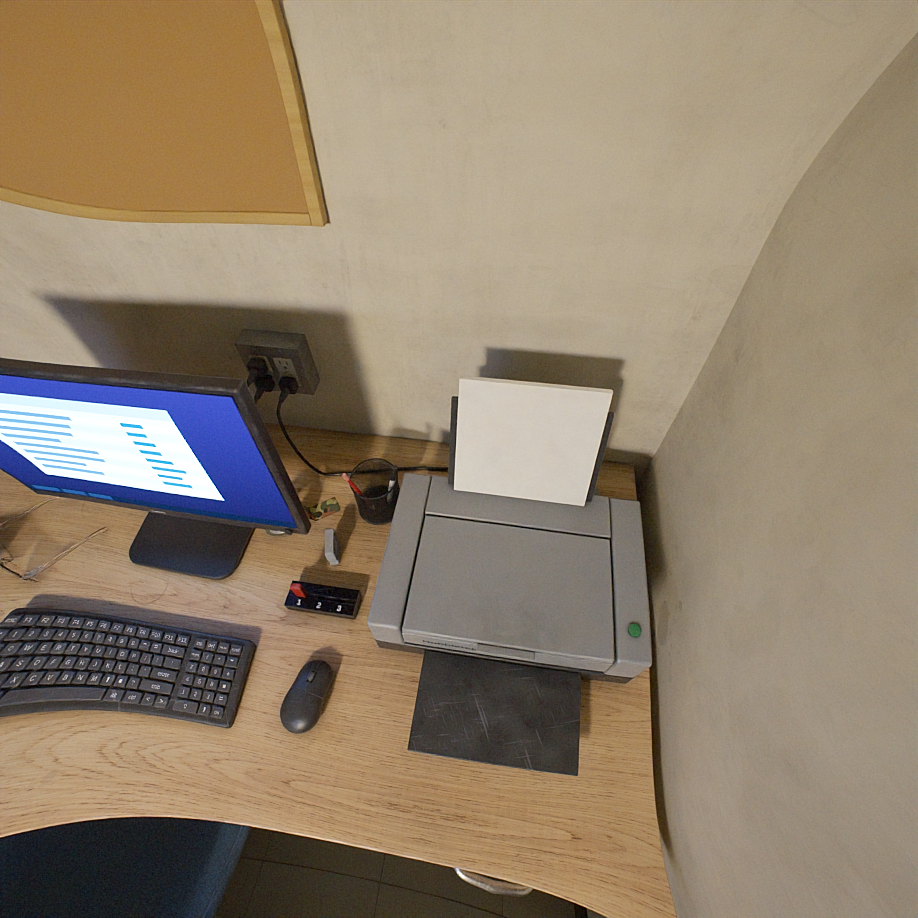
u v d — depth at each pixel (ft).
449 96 1.692
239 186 2.034
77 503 3.113
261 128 1.822
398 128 1.809
